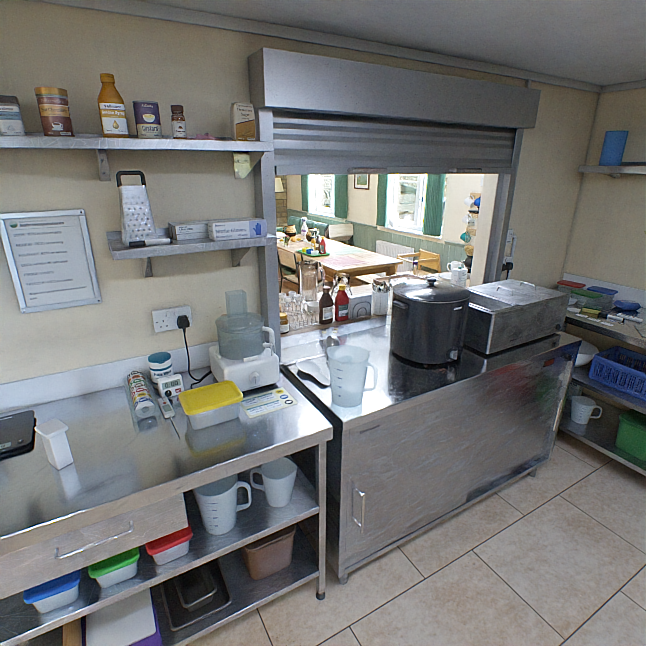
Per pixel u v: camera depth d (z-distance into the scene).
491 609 1.653
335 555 1.647
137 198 1.276
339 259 4.445
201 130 1.466
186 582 1.572
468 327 1.911
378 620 1.616
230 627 1.588
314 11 1.339
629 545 1.930
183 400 1.336
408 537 1.828
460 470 1.875
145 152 1.400
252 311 1.798
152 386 1.598
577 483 2.321
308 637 1.555
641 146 2.379
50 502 1.039
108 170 1.359
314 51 1.575
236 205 1.615
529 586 1.745
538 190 2.514
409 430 1.589
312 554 1.699
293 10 1.331
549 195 2.584
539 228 2.639
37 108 1.219
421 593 1.720
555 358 1.981
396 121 1.796
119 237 1.440
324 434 1.353
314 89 1.471
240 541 1.366
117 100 1.167
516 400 1.971
